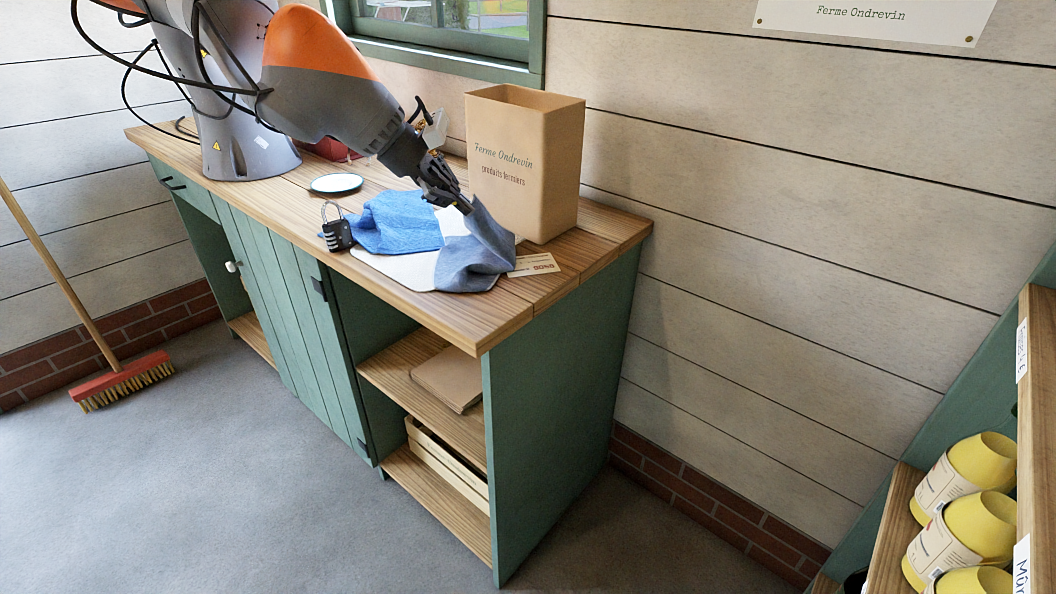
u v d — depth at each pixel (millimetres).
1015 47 634
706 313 1113
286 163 1284
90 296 1810
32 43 1464
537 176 912
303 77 631
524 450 1069
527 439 1060
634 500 1505
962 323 803
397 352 1308
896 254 821
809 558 1228
